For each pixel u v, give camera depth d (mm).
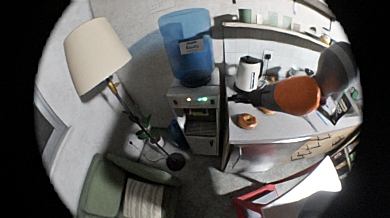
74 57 187
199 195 950
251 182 947
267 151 535
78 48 182
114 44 301
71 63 192
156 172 667
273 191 602
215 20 571
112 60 304
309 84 178
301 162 889
